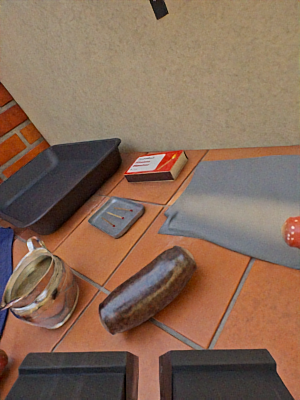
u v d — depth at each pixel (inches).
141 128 22.15
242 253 10.85
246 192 13.49
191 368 2.40
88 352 2.55
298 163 13.03
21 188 30.72
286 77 12.88
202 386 2.25
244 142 17.02
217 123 17.22
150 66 17.16
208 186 15.33
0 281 17.60
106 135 26.12
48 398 2.13
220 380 2.31
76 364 2.40
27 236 21.35
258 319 8.74
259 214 12.00
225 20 12.70
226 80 14.79
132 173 19.42
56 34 20.22
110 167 22.15
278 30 11.73
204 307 9.90
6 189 29.75
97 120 25.19
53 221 19.01
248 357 2.48
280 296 8.98
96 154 26.44
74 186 19.27
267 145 16.18
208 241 12.28
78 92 23.82
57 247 18.11
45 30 20.63
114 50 17.99
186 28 14.06
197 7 13.02
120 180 21.51
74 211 20.34
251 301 9.29
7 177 32.73
